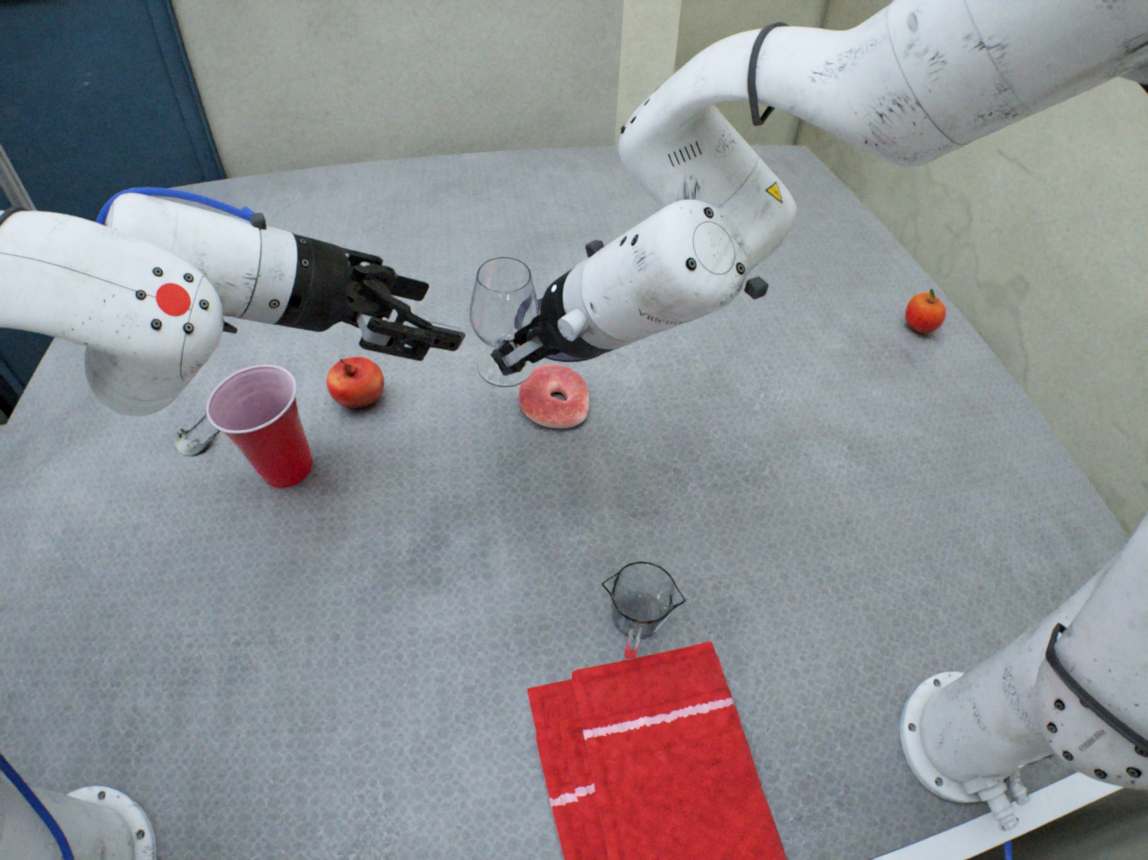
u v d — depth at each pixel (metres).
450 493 0.654
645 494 0.660
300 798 0.441
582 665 0.532
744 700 0.511
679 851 0.415
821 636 0.551
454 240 0.987
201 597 0.557
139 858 0.382
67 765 0.431
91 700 0.474
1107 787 0.433
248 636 0.534
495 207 1.062
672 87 0.346
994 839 0.415
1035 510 0.648
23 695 0.466
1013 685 0.364
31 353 1.460
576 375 0.747
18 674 0.479
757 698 0.512
